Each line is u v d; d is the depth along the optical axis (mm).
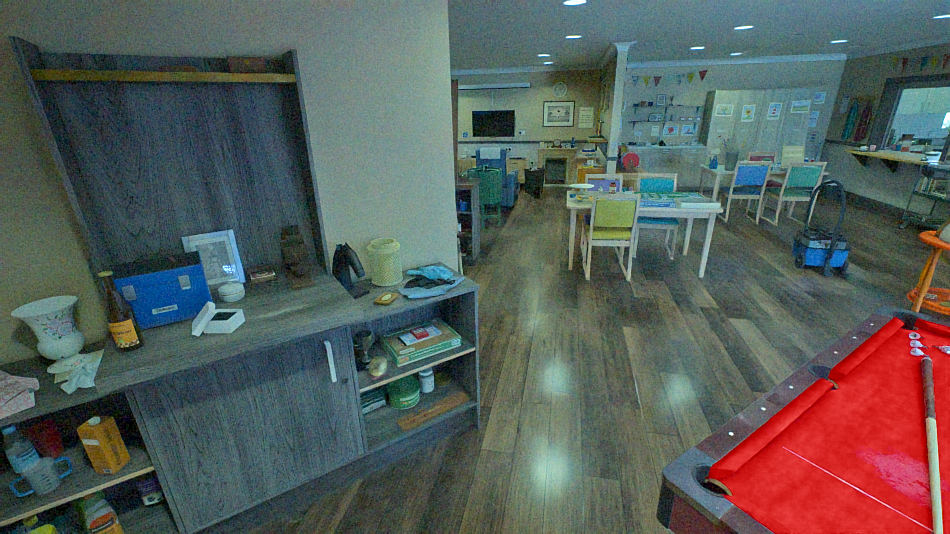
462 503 1942
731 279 4309
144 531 1645
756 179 5999
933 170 5336
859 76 7361
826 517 1028
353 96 1879
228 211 1723
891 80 6591
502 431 2366
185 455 1547
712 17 4101
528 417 2468
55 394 1322
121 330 1246
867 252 4973
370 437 2090
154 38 1466
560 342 3239
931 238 3275
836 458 1196
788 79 8023
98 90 1411
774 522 978
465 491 2002
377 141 1996
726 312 3639
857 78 7410
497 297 4025
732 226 6125
